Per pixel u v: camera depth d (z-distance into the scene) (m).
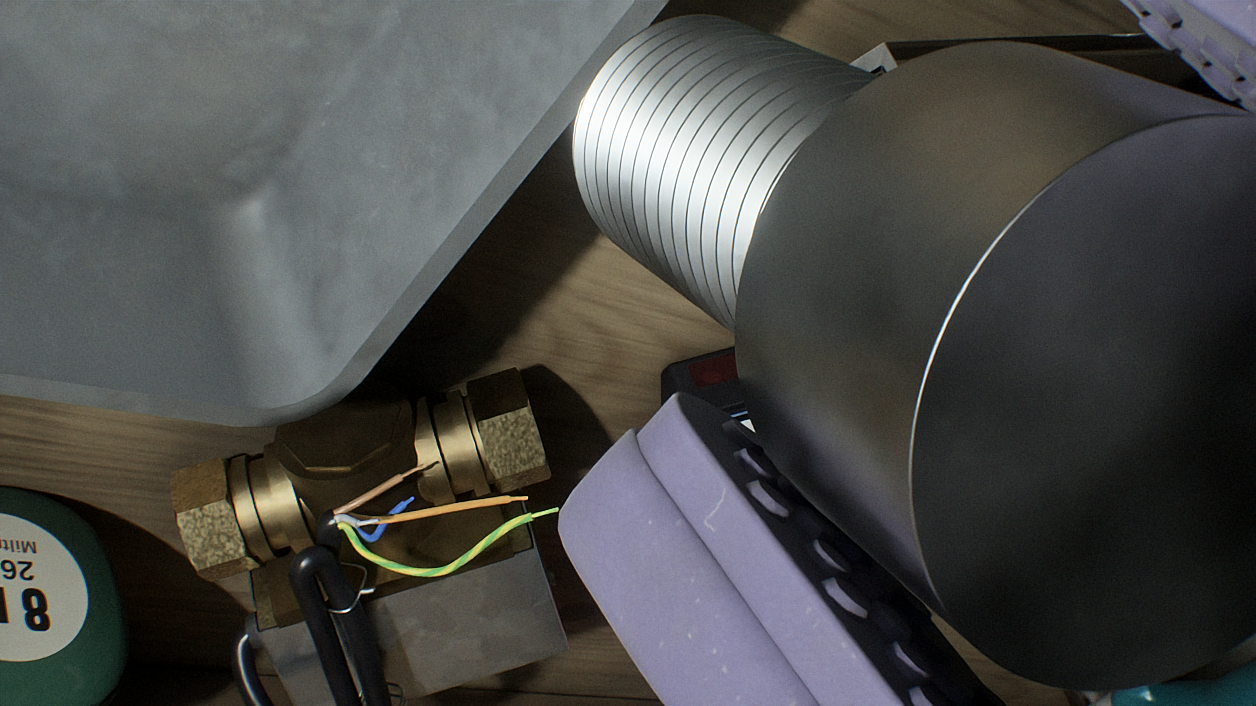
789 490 0.107
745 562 0.097
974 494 0.086
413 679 0.551
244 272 0.448
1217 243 0.086
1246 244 0.087
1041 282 0.083
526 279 0.523
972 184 0.086
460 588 0.531
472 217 0.399
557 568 0.661
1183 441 0.089
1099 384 0.086
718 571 0.097
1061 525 0.088
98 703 0.493
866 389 0.087
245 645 0.531
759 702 0.092
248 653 0.532
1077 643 0.091
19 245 0.412
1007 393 0.085
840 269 0.091
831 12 0.474
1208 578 0.093
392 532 0.520
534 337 0.546
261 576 0.539
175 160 0.437
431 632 0.540
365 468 0.503
